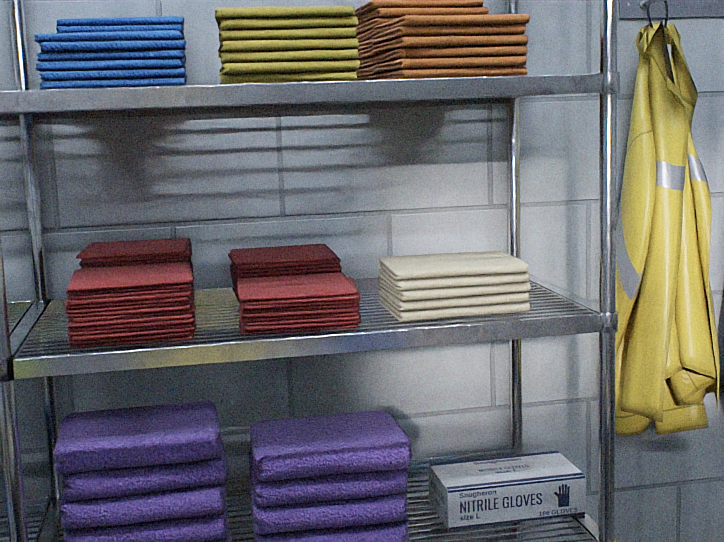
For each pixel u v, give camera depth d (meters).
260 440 1.568
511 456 1.750
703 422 1.920
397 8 1.607
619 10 1.904
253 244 1.840
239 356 1.399
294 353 1.413
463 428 1.973
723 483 2.104
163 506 1.463
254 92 1.349
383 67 1.524
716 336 1.857
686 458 2.079
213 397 1.868
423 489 1.796
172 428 1.500
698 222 1.840
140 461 1.446
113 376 1.826
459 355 1.949
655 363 1.819
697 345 1.830
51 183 1.756
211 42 1.773
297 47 1.376
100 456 1.434
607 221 1.477
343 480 1.523
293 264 1.644
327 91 1.368
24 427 1.809
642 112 1.844
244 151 1.812
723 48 1.960
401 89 1.387
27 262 1.768
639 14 1.912
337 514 1.519
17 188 1.746
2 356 1.338
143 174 1.784
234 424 1.883
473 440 1.981
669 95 1.839
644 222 1.817
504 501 1.631
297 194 1.842
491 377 1.969
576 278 1.972
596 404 2.021
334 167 1.848
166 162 1.788
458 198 1.902
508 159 1.879
